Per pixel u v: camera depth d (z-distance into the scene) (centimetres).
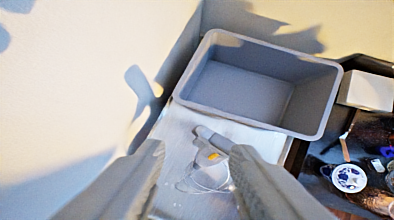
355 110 46.8
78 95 16.5
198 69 43.1
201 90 49.0
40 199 18.9
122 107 27.3
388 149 43.5
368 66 46.0
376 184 44.0
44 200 19.7
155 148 6.9
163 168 44.6
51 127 15.2
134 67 24.5
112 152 33.1
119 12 16.2
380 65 44.2
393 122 46.7
